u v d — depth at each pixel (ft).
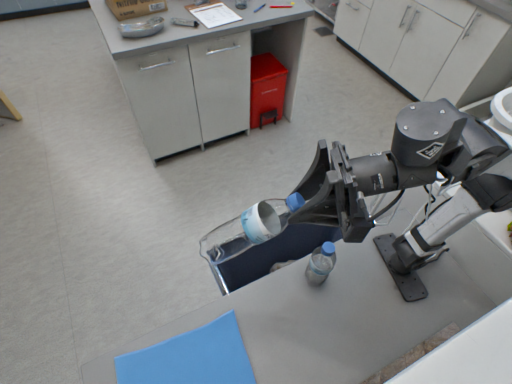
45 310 5.403
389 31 8.717
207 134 7.256
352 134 8.240
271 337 2.473
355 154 7.808
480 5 6.431
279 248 4.098
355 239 1.598
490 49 6.637
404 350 2.441
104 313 5.396
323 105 8.927
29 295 5.548
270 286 2.719
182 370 2.309
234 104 6.944
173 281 5.765
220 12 5.737
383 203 4.112
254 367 2.345
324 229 4.361
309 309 2.610
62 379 4.809
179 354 2.370
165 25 5.417
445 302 2.673
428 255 2.414
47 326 5.251
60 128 8.095
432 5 7.396
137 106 5.858
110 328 5.255
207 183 7.142
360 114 8.736
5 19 11.283
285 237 3.934
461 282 2.783
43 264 5.894
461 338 1.121
